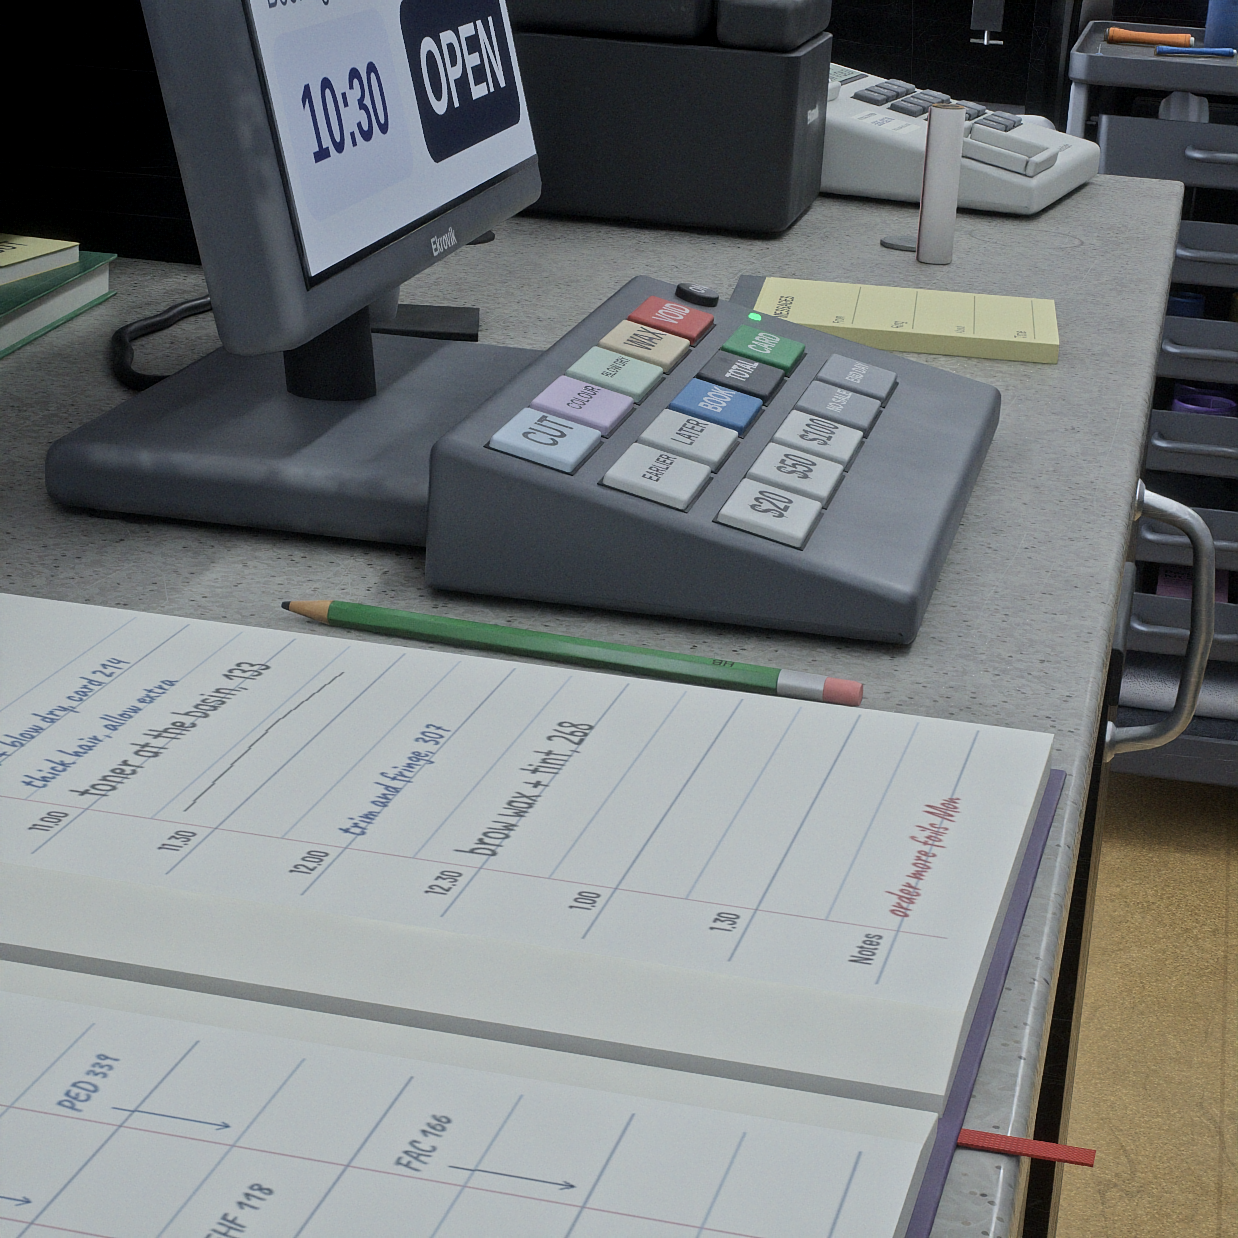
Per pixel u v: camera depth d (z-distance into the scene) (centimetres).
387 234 93.6
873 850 66.5
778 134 150.7
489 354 109.5
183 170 84.9
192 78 83.9
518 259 143.4
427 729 72.6
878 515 90.8
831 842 66.8
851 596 84.6
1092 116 290.8
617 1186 50.6
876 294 135.0
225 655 77.3
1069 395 120.7
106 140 136.2
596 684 76.8
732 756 72.0
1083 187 178.1
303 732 71.9
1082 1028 265.0
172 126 84.6
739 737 73.4
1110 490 105.7
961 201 164.9
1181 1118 248.7
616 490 85.8
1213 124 287.3
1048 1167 149.8
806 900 63.4
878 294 135.0
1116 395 121.3
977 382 111.7
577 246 147.9
